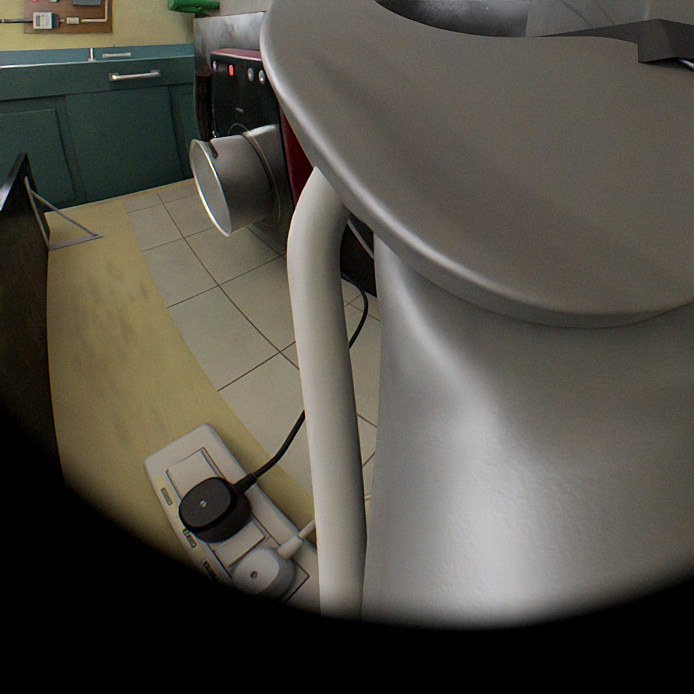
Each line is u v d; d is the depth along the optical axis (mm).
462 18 336
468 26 333
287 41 52
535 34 128
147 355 171
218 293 340
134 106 639
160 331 220
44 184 349
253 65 437
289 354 263
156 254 372
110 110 569
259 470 80
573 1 97
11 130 297
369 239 64
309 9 63
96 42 1707
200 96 325
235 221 368
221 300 327
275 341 280
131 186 584
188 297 305
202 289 335
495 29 319
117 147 570
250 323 300
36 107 373
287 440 120
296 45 50
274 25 58
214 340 243
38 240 206
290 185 408
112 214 435
